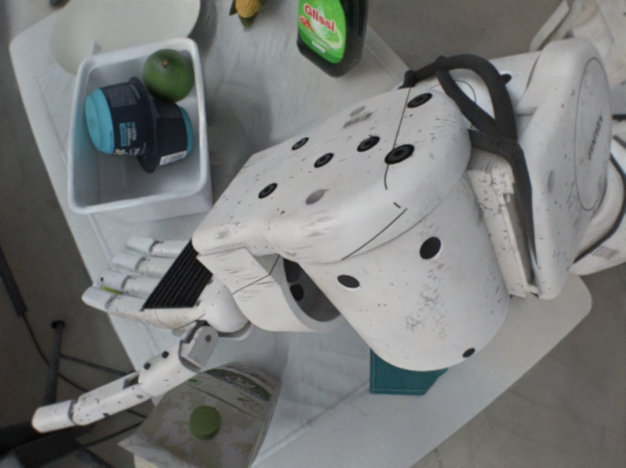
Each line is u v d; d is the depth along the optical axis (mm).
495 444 1073
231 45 568
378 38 581
